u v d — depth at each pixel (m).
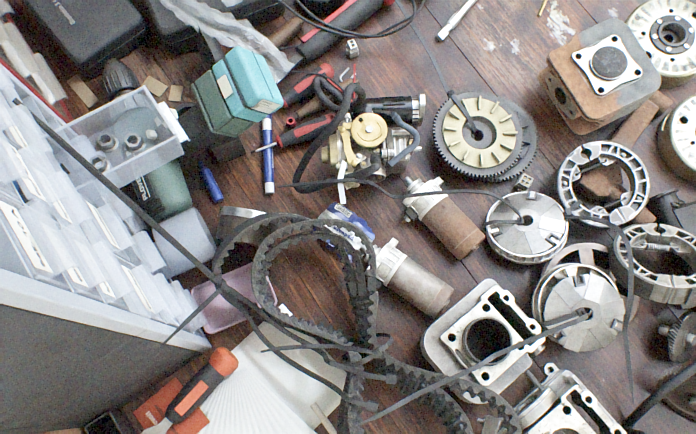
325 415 0.731
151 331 0.531
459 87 0.834
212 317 0.760
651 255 0.774
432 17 0.861
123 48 0.834
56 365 0.459
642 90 0.743
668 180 0.798
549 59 0.756
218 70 0.705
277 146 0.817
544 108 0.825
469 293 0.715
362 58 0.847
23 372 0.430
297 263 0.777
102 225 0.588
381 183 0.802
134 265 0.625
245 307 0.729
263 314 0.718
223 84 0.698
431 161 0.809
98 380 0.567
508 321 0.746
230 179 0.806
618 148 0.752
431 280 0.730
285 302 0.765
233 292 0.694
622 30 0.763
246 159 0.813
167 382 0.743
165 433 0.718
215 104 0.707
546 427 0.647
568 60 0.754
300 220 0.724
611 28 0.764
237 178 0.806
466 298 0.714
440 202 0.751
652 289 0.673
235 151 0.793
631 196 0.752
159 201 0.738
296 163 0.811
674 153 0.779
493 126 0.789
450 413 0.677
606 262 0.773
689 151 0.772
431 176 0.804
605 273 0.736
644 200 0.739
